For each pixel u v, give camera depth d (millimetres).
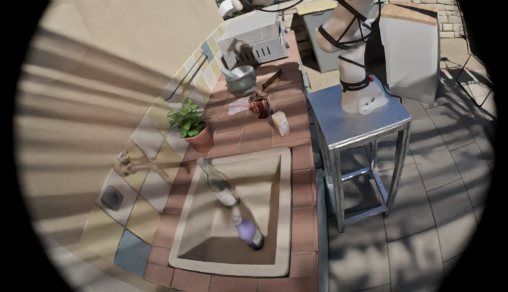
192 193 861
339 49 700
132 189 720
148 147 857
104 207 572
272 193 955
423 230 1041
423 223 1076
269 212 887
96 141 613
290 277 505
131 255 608
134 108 826
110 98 702
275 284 501
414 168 1422
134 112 823
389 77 2047
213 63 1629
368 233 1241
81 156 539
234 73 1360
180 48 1236
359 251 1174
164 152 951
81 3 525
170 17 1158
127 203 677
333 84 2668
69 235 406
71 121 517
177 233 728
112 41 719
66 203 437
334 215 1460
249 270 548
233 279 548
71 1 471
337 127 857
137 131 811
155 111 940
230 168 952
